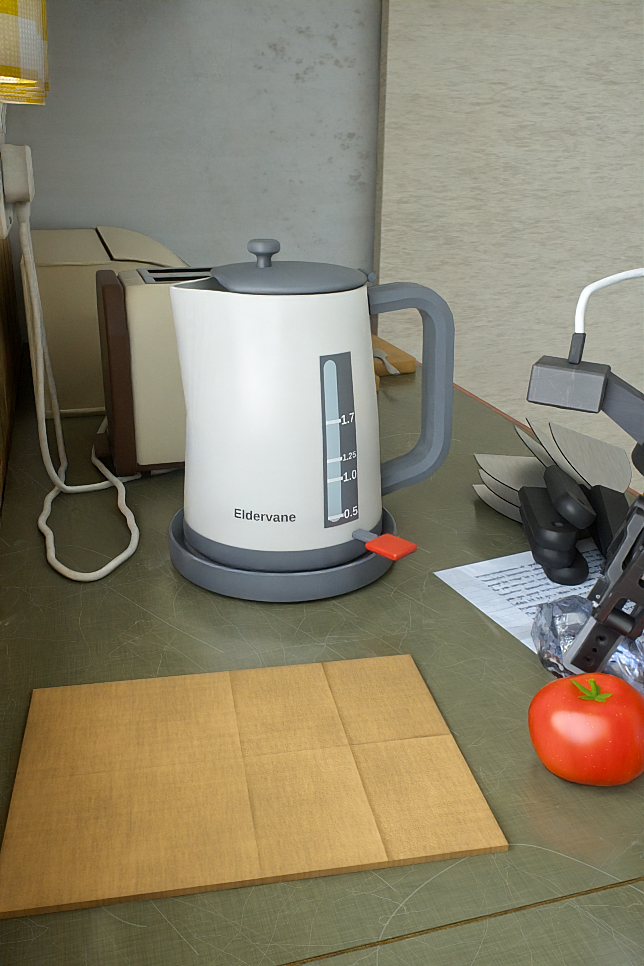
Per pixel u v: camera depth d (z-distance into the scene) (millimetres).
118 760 467
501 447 969
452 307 1590
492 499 804
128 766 463
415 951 362
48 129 1351
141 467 852
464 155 1496
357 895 389
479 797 443
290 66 1416
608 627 485
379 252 1518
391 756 472
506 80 1470
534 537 662
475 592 654
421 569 689
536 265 1606
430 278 1558
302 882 396
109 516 781
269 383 596
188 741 482
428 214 1515
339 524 636
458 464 916
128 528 758
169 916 378
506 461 810
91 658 566
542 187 1556
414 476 710
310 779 454
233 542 636
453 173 1502
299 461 611
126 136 1385
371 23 1426
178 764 464
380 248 1514
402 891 392
